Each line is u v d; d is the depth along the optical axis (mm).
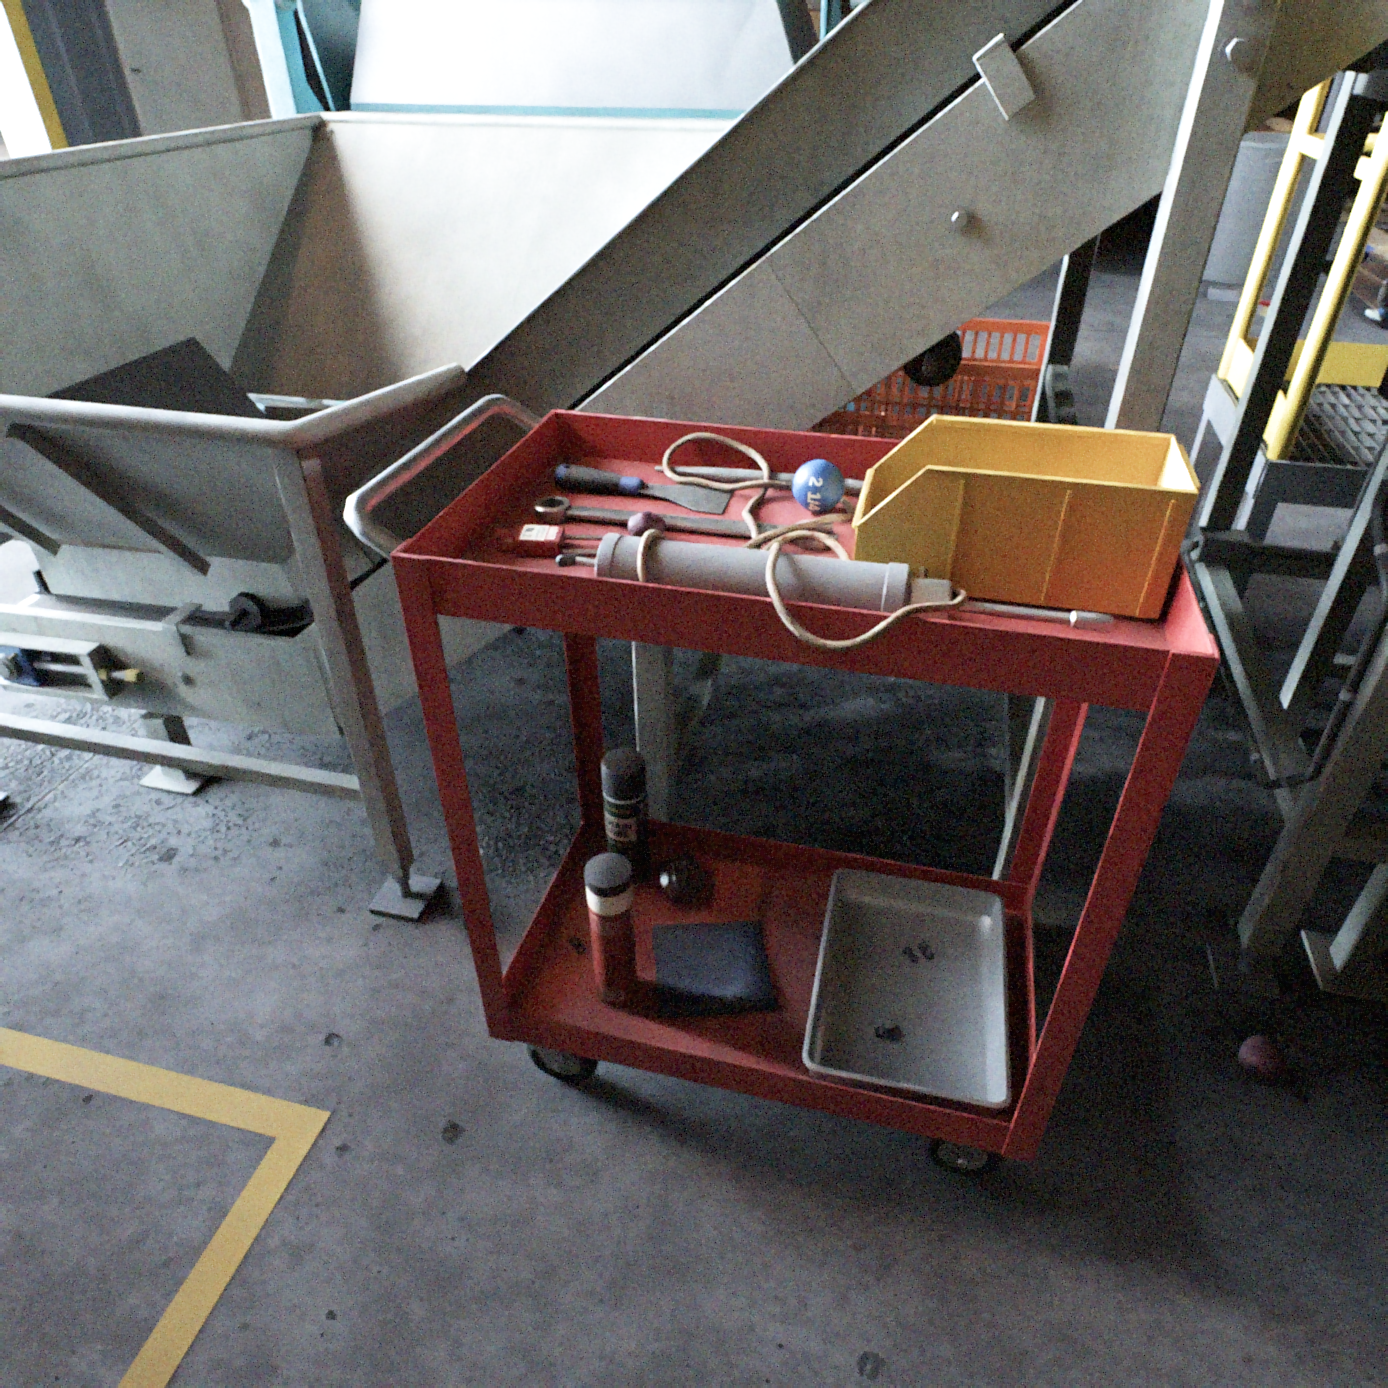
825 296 1100
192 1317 1106
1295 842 1317
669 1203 1212
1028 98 943
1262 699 1552
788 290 1106
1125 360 1032
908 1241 1174
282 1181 1235
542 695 2118
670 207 1150
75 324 1917
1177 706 752
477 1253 1164
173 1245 1172
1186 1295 1124
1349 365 2425
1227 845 1732
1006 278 1043
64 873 1680
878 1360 1070
